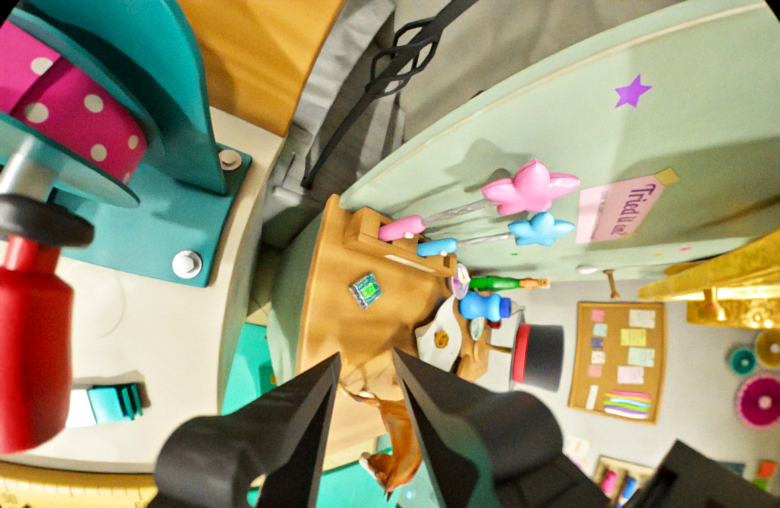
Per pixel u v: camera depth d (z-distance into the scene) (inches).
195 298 3.73
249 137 4.74
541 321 40.65
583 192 4.88
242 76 3.03
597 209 5.43
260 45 2.37
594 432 22.55
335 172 15.43
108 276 2.13
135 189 2.44
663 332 18.12
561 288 38.49
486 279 18.08
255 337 29.55
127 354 2.26
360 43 9.58
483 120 3.65
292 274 15.44
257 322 30.53
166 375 2.87
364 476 8.91
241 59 2.58
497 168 5.18
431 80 26.64
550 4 9.33
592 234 7.36
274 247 33.96
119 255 2.24
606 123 2.43
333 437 8.10
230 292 4.77
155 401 2.50
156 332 2.89
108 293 2.10
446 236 11.90
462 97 28.97
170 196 3.11
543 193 3.89
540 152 4.04
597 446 20.73
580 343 31.49
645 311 22.02
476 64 21.79
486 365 24.47
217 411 3.61
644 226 5.12
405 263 12.11
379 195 8.10
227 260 4.42
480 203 5.53
